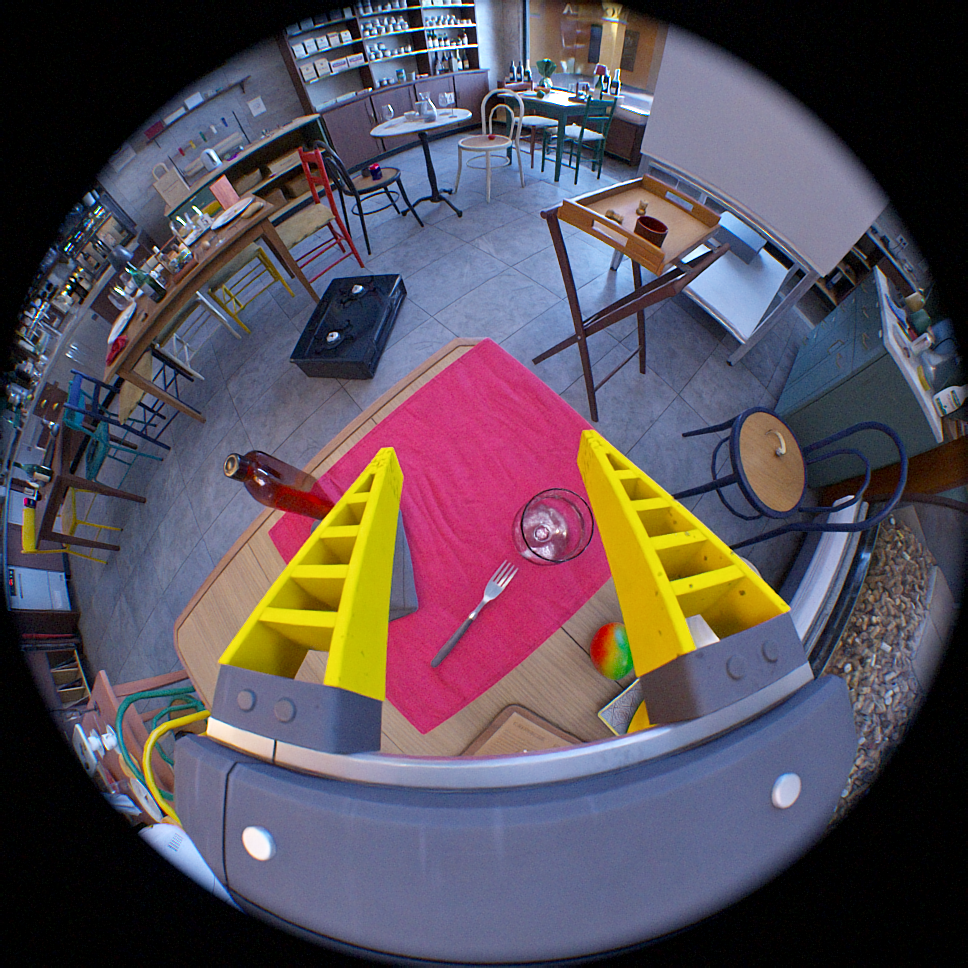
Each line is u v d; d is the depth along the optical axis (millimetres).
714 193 728
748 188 585
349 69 1077
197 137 872
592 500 90
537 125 1543
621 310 761
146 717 680
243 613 459
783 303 843
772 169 440
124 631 1150
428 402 534
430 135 2240
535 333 1448
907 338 399
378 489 79
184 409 1287
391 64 1288
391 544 83
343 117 1517
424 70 1472
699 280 1243
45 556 990
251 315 1673
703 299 1213
